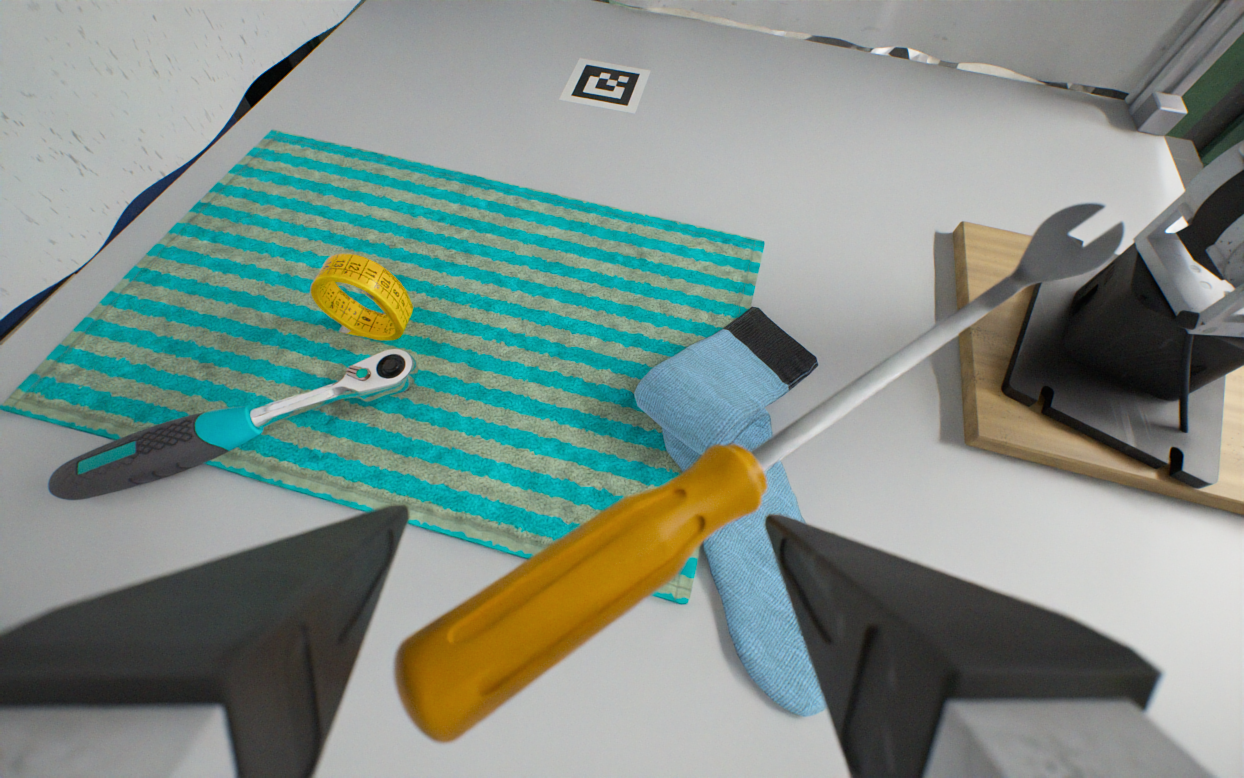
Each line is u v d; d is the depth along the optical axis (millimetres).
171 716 53
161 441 311
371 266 338
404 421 352
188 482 330
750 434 353
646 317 404
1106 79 590
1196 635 311
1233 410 372
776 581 308
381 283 340
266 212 441
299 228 434
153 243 425
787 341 393
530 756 268
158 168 456
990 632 68
